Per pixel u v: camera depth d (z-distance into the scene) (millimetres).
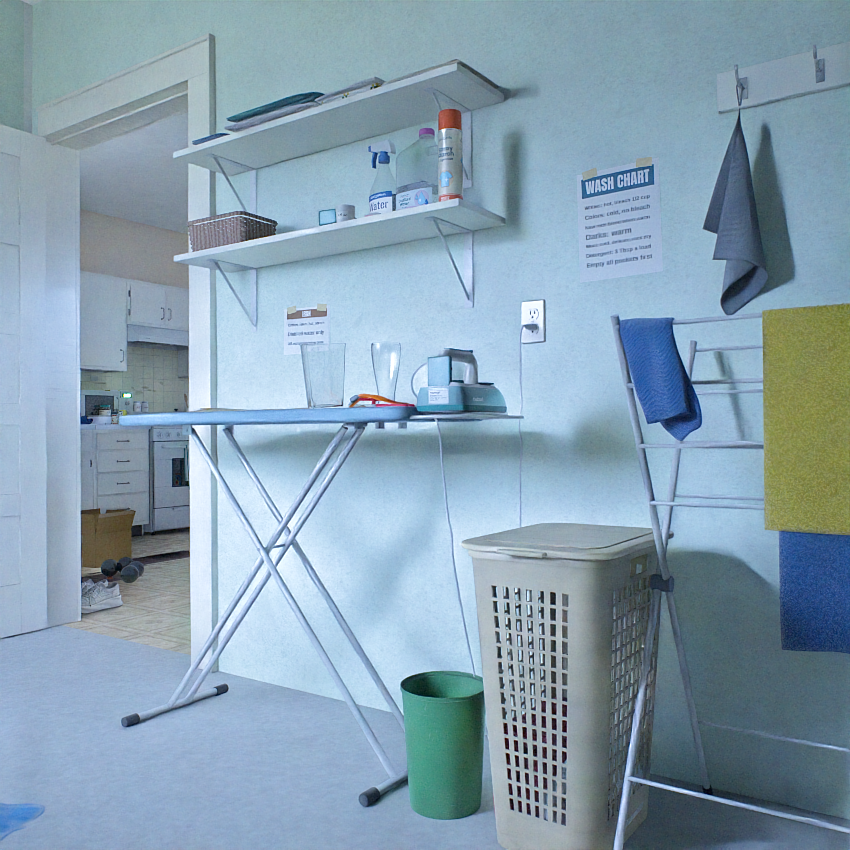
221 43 2878
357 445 2511
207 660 2870
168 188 6321
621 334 1388
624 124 2026
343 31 2554
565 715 1804
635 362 1380
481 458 2257
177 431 6853
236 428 2821
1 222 3342
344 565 2538
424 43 2376
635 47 2011
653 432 1980
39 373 3468
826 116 1764
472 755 1765
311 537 2618
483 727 1800
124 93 3168
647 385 1371
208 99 2871
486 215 2130
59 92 3463
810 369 1235
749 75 1839
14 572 3375
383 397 1971
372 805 1823
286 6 2697
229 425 2464
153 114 3272
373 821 1748
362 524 2498
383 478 2452
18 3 3538
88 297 6557
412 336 2394
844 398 1210
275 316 2716
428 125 2366
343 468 2542
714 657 1893
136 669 2892
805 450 1238
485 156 2255
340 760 2075
